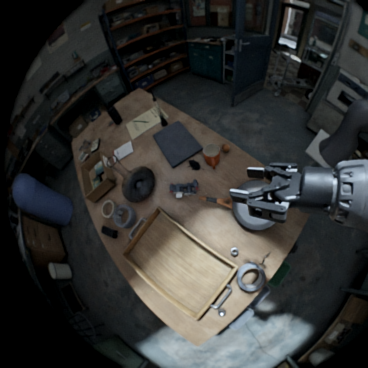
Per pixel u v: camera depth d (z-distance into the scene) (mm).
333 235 1192
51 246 764
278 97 2324
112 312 770
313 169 178
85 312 639
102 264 1047
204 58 2207
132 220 553
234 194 233
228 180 672
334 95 1248
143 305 891
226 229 566
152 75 2471
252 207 192
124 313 800
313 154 748
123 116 941
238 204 614
